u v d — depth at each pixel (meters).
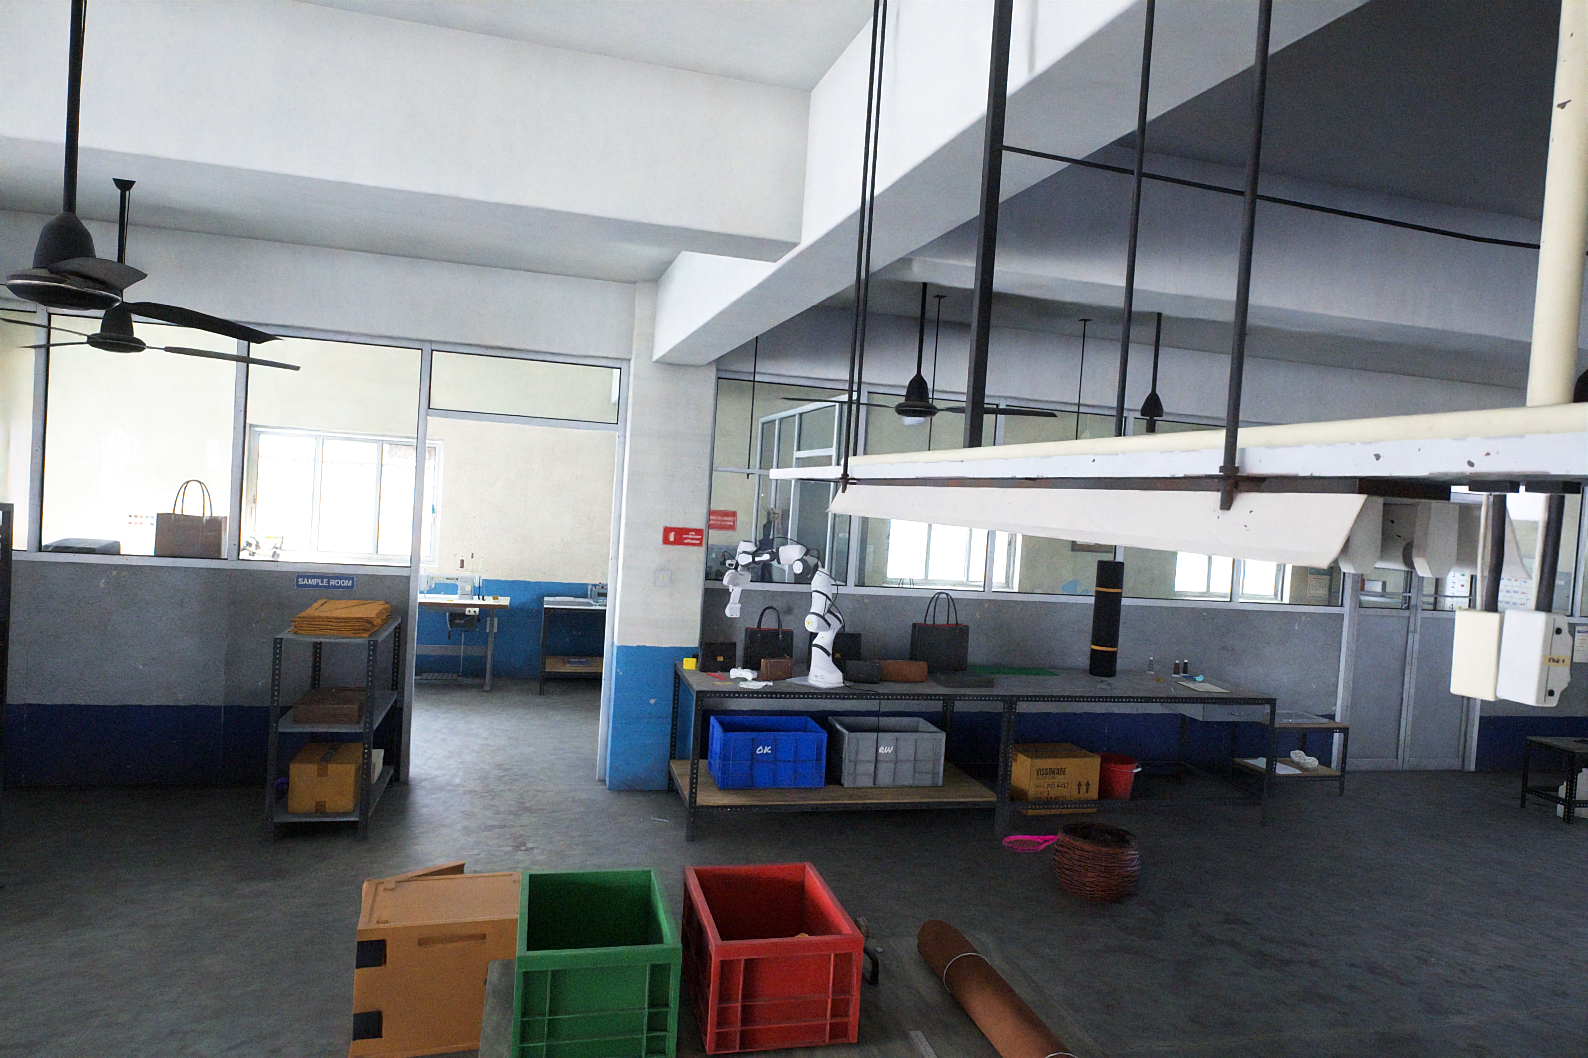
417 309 5.658
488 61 2.729
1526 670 0.636
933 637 6.093
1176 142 3.169
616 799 5.783
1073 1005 3.711
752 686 5.305
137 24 2.511
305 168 2.625
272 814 4.763
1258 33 0.825
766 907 2.294
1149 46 1.240
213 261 5.382
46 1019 3.181
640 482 5.906
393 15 2.644
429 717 7.426
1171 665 7.149
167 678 5.496
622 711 5.944
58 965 3.517
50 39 2.465
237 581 5.563
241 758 5.611
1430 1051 3.549
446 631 8.944
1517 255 3.678
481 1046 1.871
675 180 2.875
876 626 6.554
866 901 4.548
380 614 5.288
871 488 1.759
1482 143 3.016
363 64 2.649
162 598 5.471
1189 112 2.930
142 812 5.070
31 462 5.278
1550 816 6.739
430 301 5.673
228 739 5.589
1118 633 6.409
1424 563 0.758
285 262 5.472
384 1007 3.083
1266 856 5.535
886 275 3.329
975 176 2.217
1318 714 7.501
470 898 3.335
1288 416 7.204
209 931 3.844
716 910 2.264
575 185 2.804
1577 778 6.582
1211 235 3.340
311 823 5.072
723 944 1.878
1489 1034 3.699
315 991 3.457
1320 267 3.458
